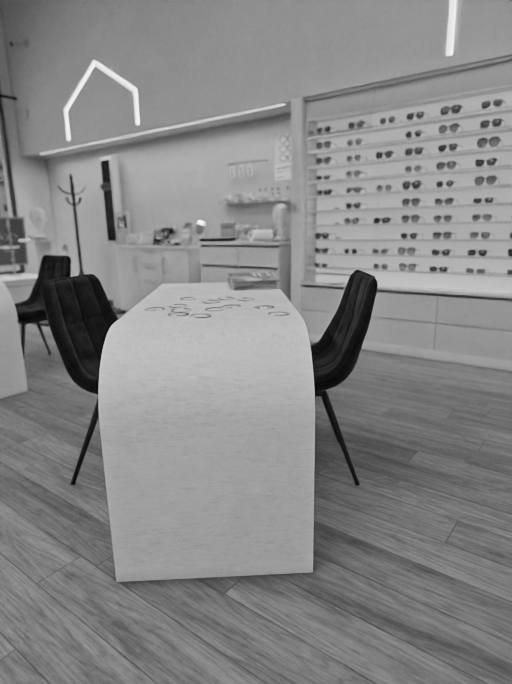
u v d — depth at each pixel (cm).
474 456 215.3
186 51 446.8
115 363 132.8
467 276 356.4
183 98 460.8
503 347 329.8
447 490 188.4
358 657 116.4
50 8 553.7
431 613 129.1
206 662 115.8
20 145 652.5
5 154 637.8
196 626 126.3
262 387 131.8
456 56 313.2
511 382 313.7
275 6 383.2
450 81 321.8
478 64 307.8
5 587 141.5
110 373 131.5
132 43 486.5
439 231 361.8
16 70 621.3
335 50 361.0
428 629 124.0
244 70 413.0
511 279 338.9
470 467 205.7
